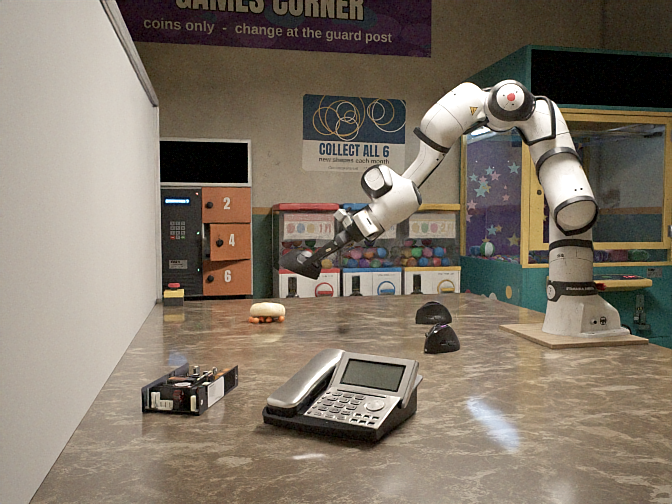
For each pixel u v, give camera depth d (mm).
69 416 864
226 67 3361
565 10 3745
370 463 778
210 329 1724
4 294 598
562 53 2859
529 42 3710
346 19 3475
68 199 876
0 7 598
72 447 833
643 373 1229
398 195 1570
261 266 3462
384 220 1584
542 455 803
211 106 3357
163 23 3279
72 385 886
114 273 1289
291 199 3475
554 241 1605
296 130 3458
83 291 971
